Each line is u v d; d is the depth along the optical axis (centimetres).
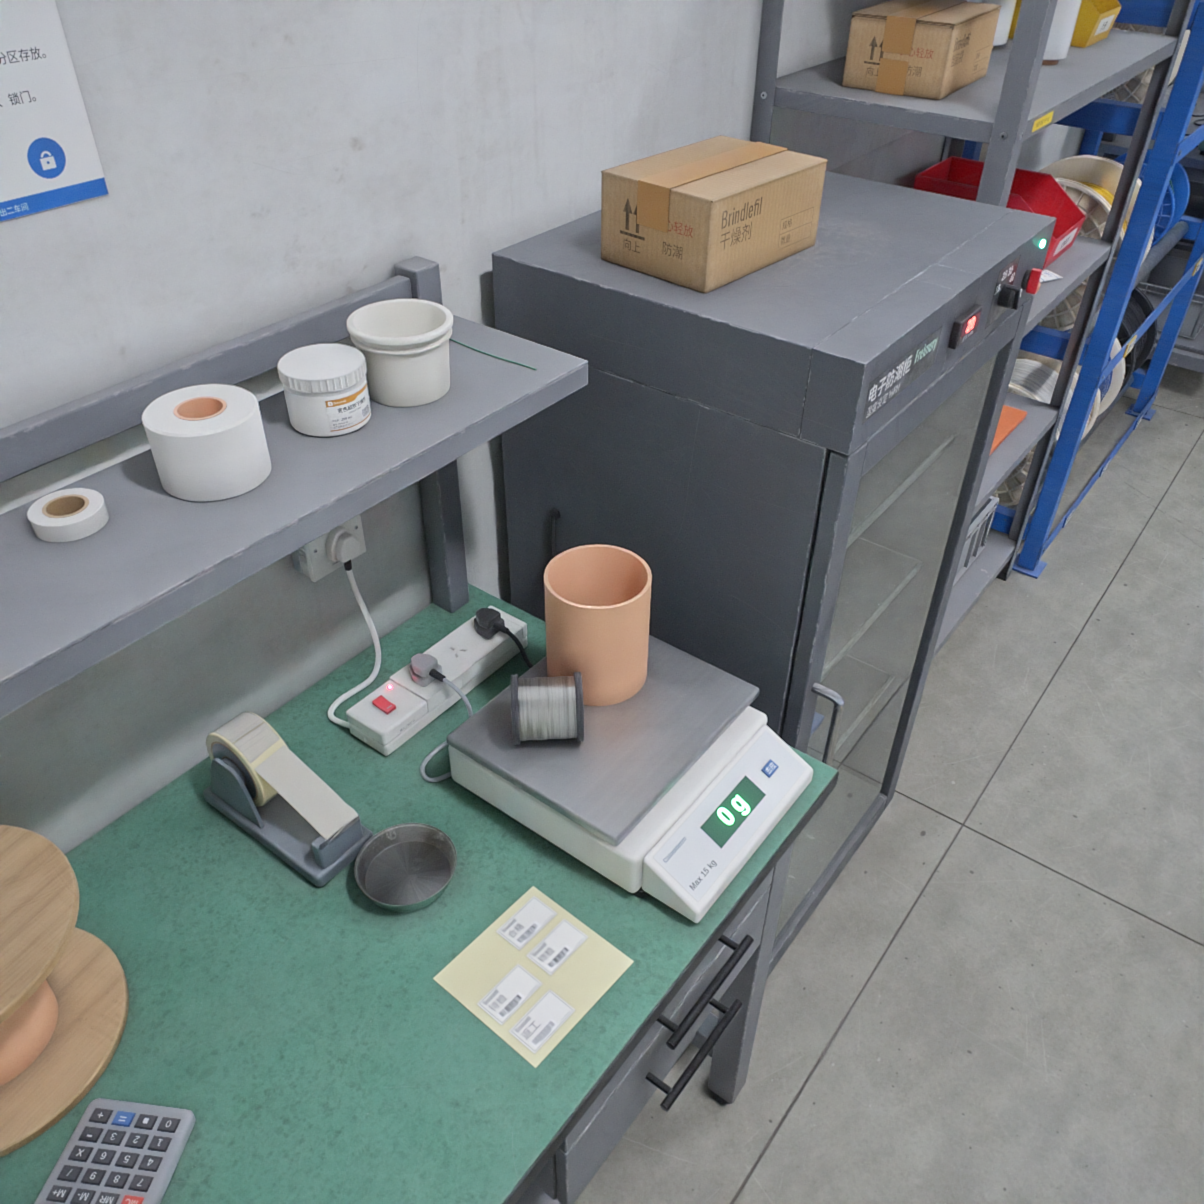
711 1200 164.5
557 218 143.7
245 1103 94.6
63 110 86.4
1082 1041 186.7
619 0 136.7
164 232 98.0
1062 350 264.6
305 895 112.6
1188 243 482.5
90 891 112.6
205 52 94.5
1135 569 303.6
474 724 119.6
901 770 238.8
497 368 115.5
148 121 92.7
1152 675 266.3
